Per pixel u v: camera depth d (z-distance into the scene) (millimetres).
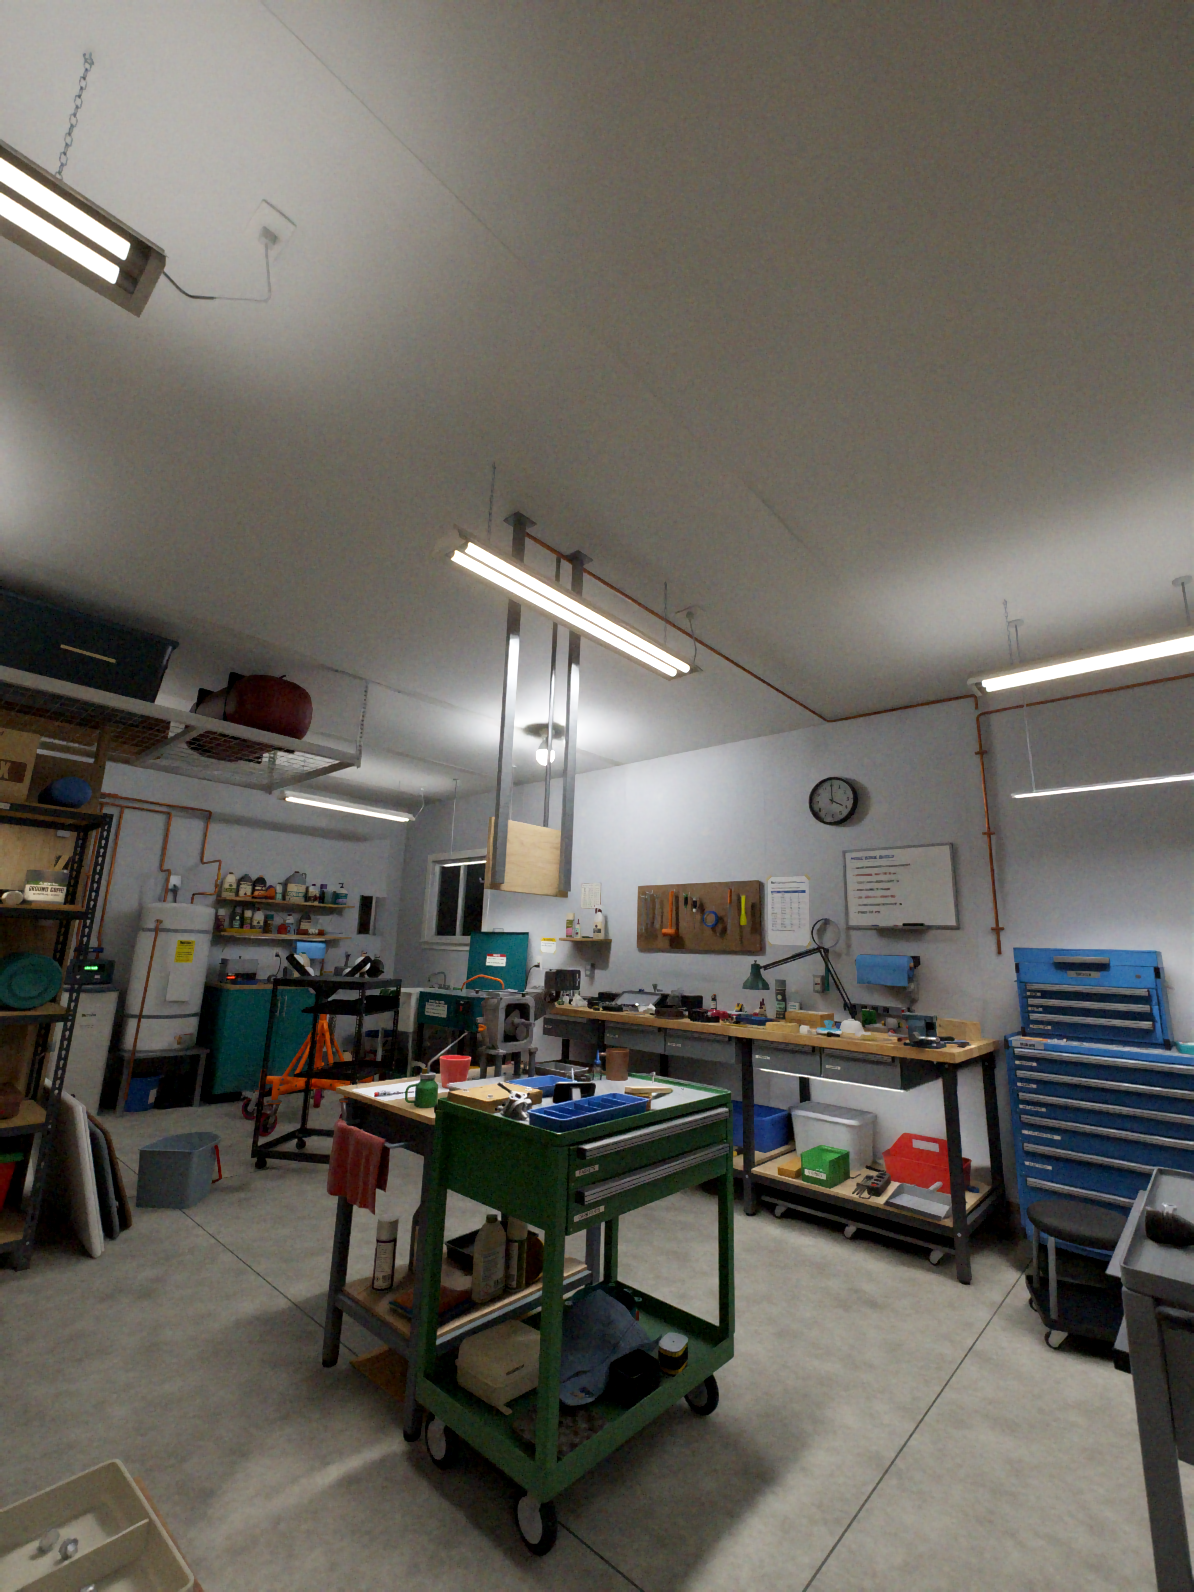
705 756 4983
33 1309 2347
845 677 3659
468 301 1595
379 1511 1561
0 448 2133
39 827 3172
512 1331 1823
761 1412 1942
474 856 6598
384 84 1197
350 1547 1465
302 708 3650
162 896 5714
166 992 5152
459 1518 1549
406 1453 1741
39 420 2011
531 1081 2104
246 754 3883
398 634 3326
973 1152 3428
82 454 2147
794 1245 3072
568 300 1584
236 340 1719
